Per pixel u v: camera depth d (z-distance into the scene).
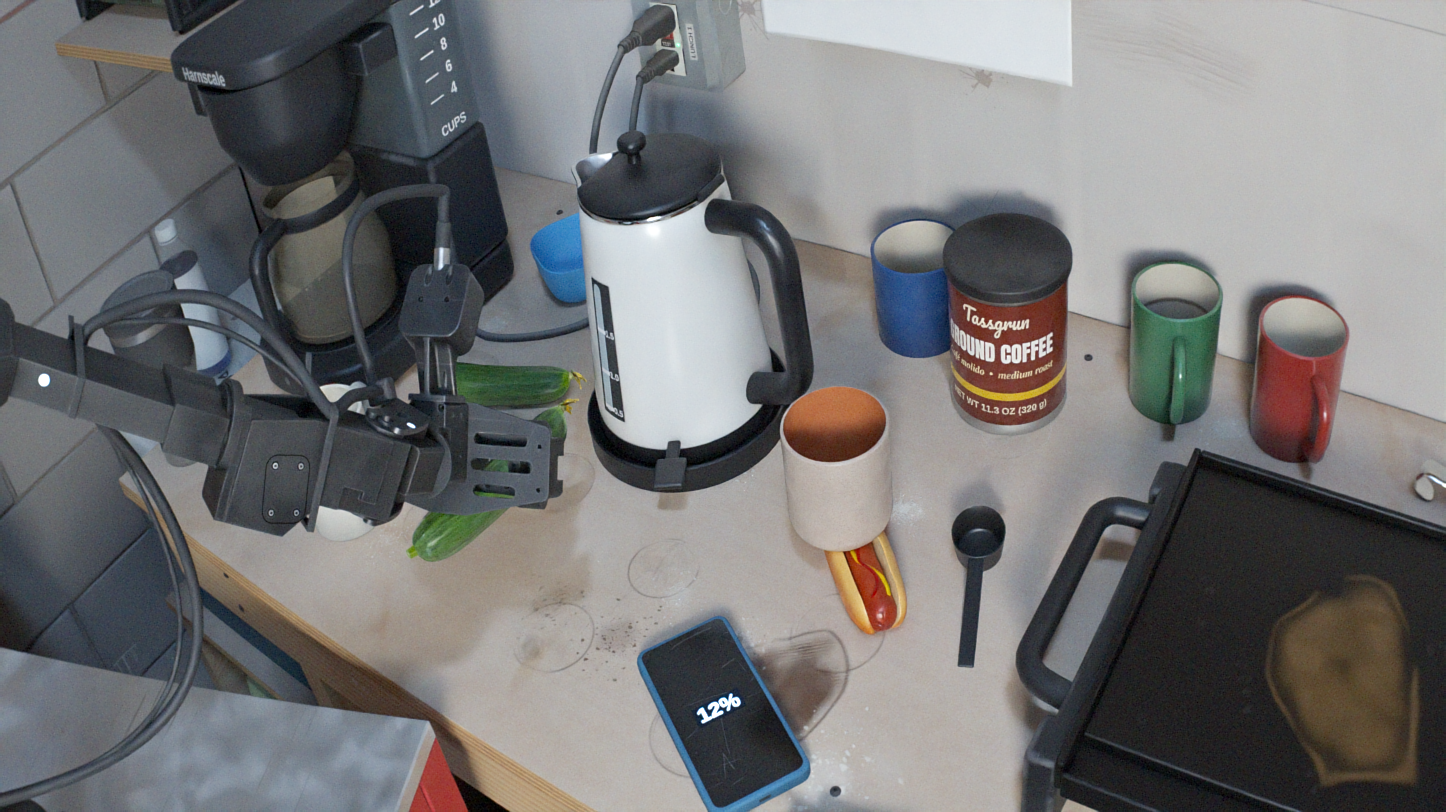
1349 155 0.878
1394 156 0.853
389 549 1.014
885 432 0.865
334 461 0.667
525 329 1.231
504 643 0.917
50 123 1.600
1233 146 0.941
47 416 1.693
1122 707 0.701
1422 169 0.842
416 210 1.212
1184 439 0.970
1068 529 0.919
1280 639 0.713
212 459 0.616
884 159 1.168
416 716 0.944
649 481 1.017
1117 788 0.667
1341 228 0.913
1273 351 0.891
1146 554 0.795
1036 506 0.943
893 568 0.880
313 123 1.056
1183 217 1.004
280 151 1.054
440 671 0.903
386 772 0.785
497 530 1.014
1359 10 0.815
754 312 1.014
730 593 0.925
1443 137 0.817
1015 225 1.005
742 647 0.867
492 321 1.251
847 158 1.194
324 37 1.018
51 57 1.575
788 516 0.978
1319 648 0.700
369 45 1.066
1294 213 0.935
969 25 0.824
